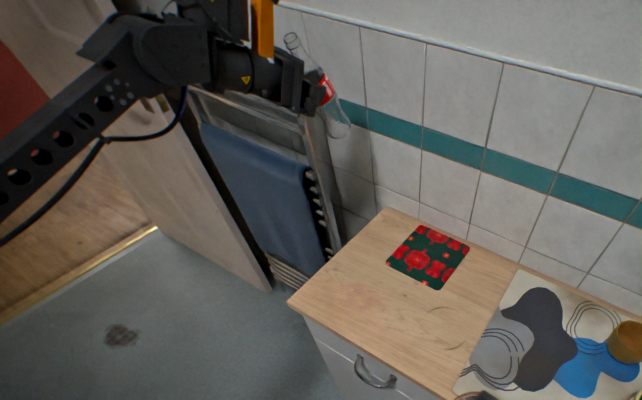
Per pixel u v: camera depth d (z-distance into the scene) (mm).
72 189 2216
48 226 1998
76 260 1846
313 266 1204
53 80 1227
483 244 837
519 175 652
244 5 406
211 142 979
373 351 655
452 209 810
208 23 381
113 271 1809
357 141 822
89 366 1478
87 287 1738
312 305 716
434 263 802
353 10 607
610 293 733
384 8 575
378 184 891
